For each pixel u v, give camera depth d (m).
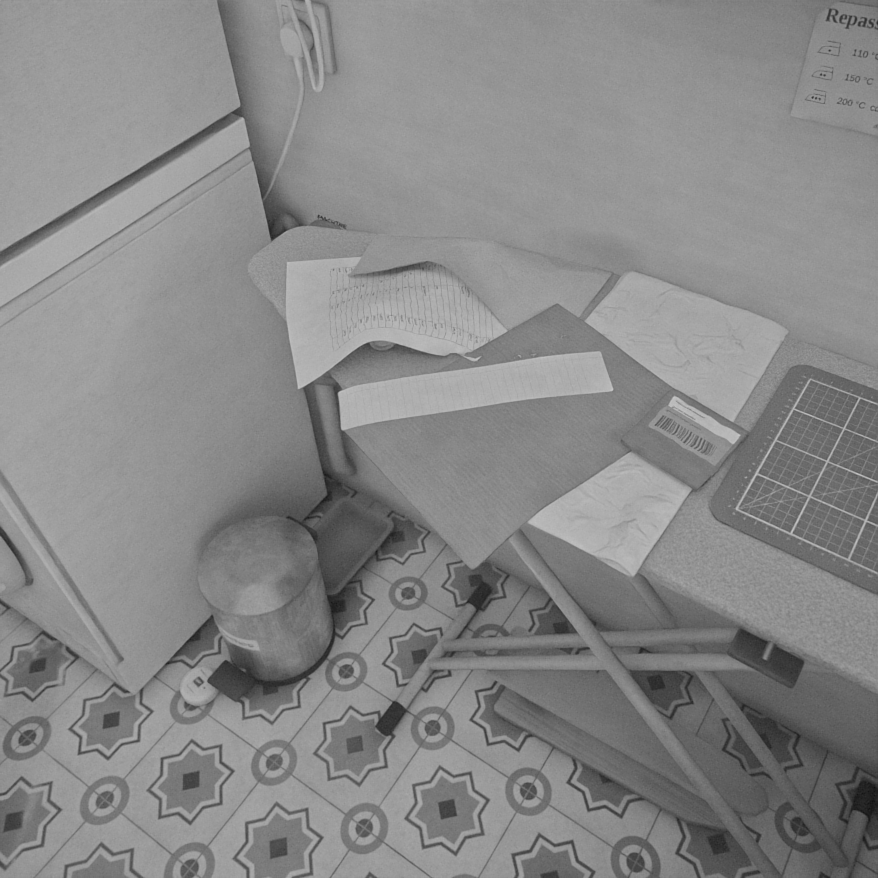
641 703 1.171
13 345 1.081
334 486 1.943
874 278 0.924
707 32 0.858
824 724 1.496
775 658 0.771
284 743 1.559
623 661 1.204
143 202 1.158
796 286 0.980
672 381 0.909
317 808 1.485
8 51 0.936
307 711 1.597
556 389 0.897
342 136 1.233
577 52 0.948
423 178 1.196
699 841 1.443
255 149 1.361
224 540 1.521
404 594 1.755
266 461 1.650
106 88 1.047
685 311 0.982
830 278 0.951
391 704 1.578
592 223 1.082
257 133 1.334
